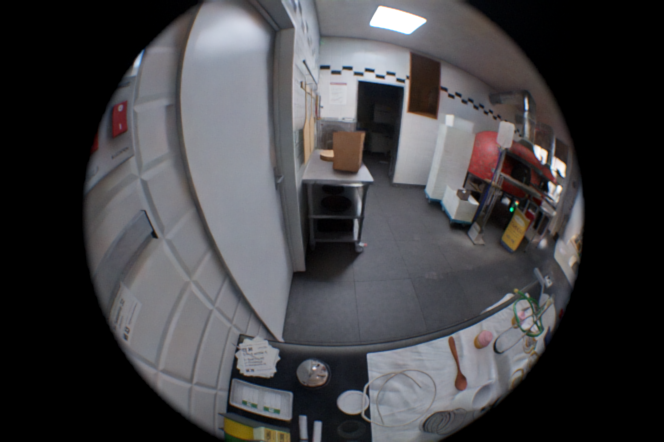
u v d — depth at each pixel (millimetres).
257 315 485
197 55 193
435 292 1416
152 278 131
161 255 159
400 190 3421
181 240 210
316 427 149
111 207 64
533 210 2830
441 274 1601
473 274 1537
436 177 2606
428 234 2204
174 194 192
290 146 1015
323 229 1883
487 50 746
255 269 757
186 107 165
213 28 170
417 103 2580
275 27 514
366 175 1509
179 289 187
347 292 1476
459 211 2170
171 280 172
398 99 5350
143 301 100
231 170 535
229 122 468
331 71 2326
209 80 294
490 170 1883
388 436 109
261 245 849
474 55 1133
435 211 2752
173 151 175
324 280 1586
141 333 69
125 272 79
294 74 840
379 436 115
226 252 338
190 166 212
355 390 251
